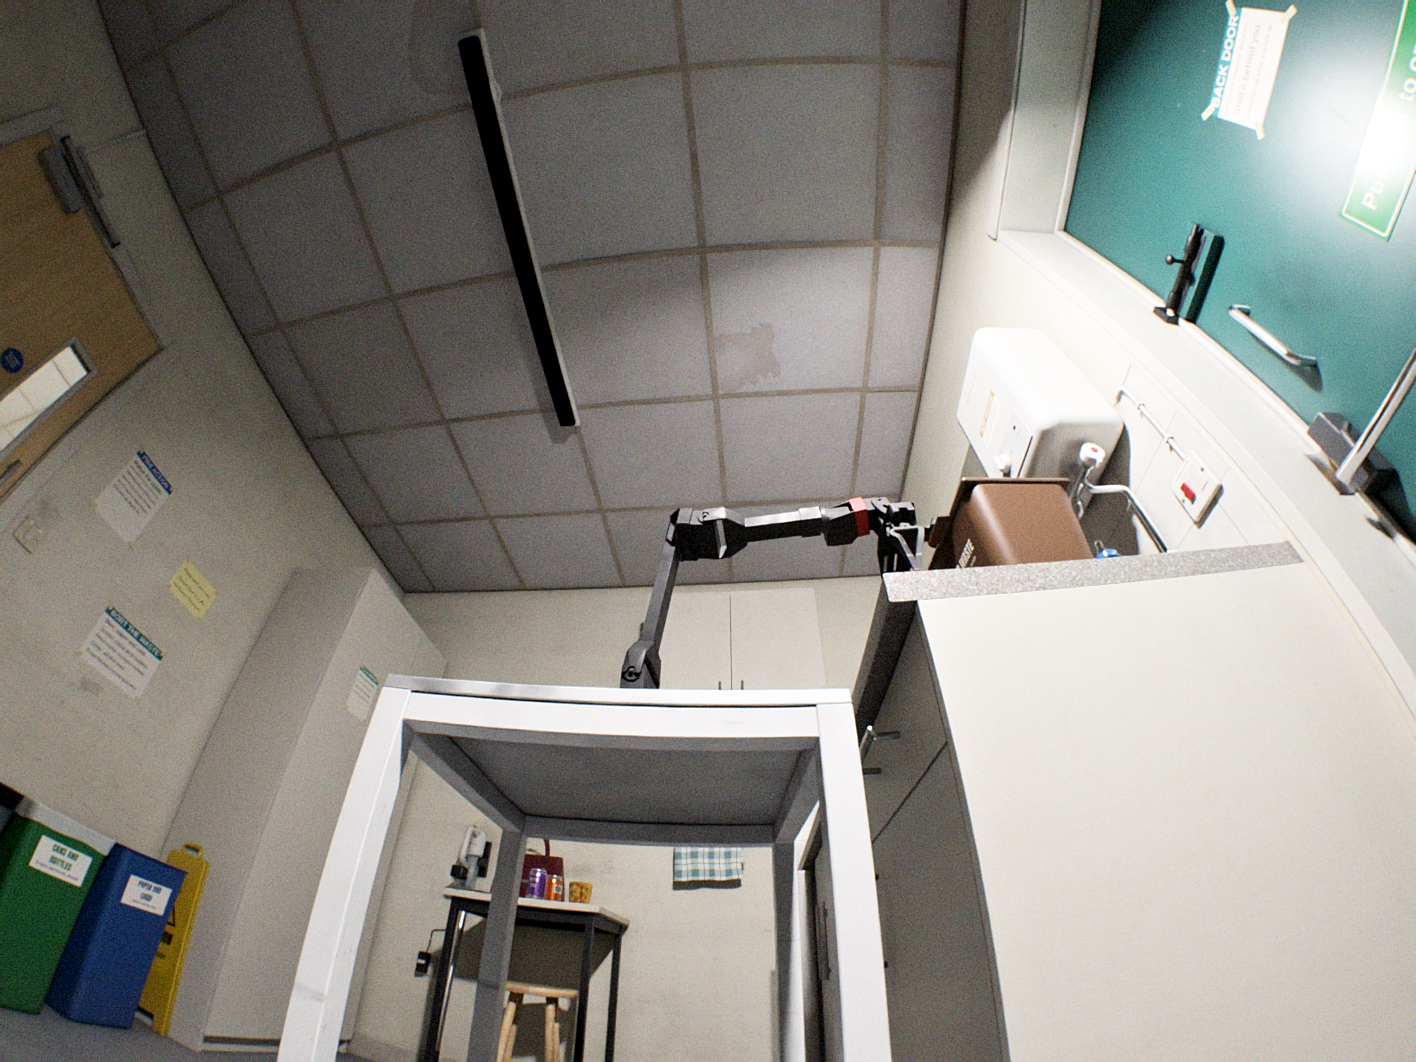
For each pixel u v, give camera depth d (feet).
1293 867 0.953
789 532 3.129
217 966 3.574
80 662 3.866
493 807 2.317
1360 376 1.631
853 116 4.668
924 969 1.530
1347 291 1.611
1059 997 0.929
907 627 1.933
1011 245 4.085
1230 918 0.929
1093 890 1.088
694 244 5.752
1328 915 0.826
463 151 4.920
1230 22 1.728
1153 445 2.679
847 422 7.441
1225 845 1.063
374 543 9.492
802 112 4.677
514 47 4.189
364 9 3.722
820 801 1.509
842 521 3.043
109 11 2.963
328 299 6.065
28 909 2.200
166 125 4.127
